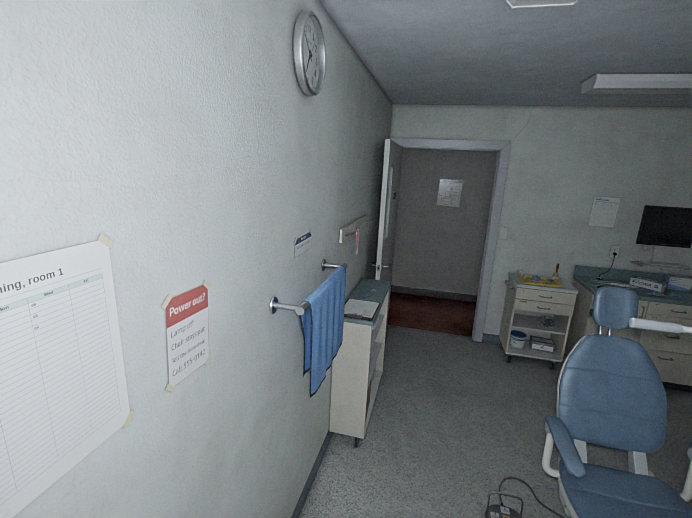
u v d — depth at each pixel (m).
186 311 0.851
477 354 3.770
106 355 0.646
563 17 1.518
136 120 0.660
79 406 0.605
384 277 3.458
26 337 0.512
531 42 1.820
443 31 1.734
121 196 0.645
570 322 3.658
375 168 3.164
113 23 0.596
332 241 2.045
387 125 3.576
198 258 0.878
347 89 2.020
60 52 0.520
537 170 3.562
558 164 3.507
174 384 0.836
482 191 4.952
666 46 1.784
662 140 3.269
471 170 4.928
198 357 0.916
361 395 2.340
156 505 0.823
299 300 1.612
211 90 0.860
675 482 2.282
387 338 4.026
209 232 0.911
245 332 1.151
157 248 0.743
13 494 0.517
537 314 3.790
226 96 0.921
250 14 0.989
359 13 1.578
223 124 0.921
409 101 3.553
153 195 0.718
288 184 1.360
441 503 2.058
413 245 5.339
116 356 0.668
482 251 5.122
